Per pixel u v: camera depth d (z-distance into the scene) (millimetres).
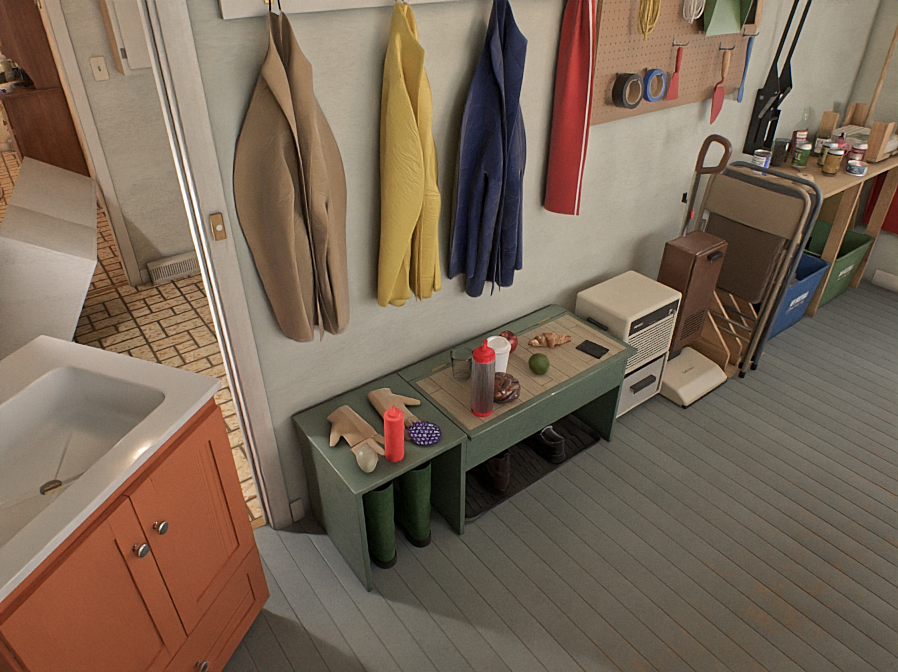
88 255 2484
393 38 1529
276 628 1828
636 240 2700
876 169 2897
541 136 2075
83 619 1132
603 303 2347
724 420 2590
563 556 2032
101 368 1431
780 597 1888
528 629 1817
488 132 1827
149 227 3573
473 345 2255
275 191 1486
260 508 2149
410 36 1518
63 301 2490
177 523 1353
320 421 1910
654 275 2925
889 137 3045
